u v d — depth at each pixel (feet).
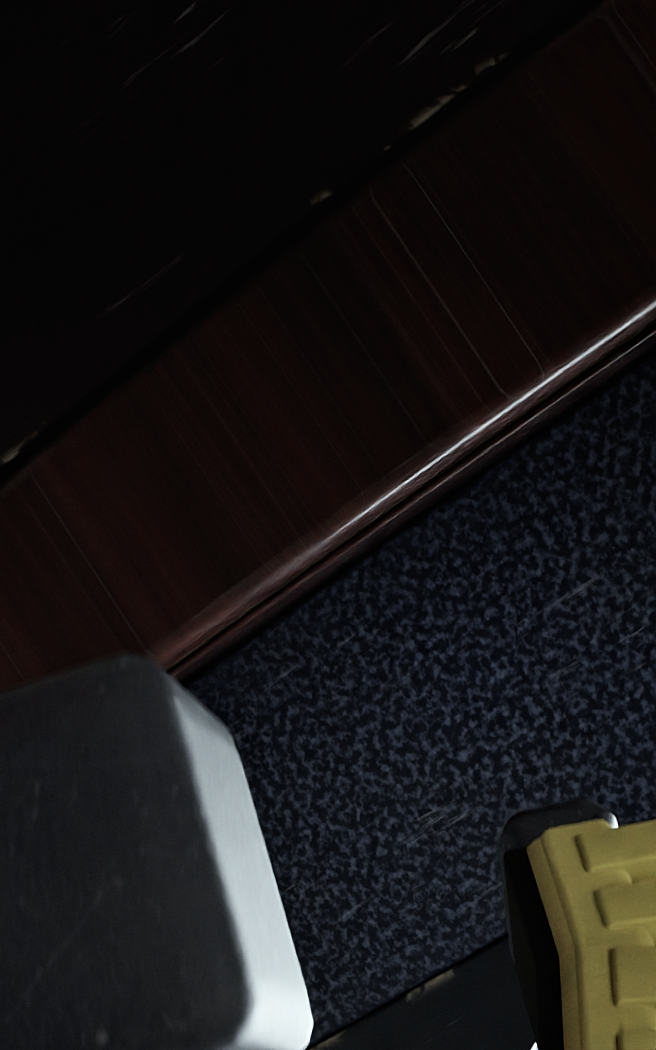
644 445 1.886
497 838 2.069
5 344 1.928
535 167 1.652
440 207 1.695
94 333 1.887
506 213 1.674
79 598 1.952
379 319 1.747
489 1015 2.133
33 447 1.970
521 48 1.657
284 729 2.130
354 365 1.769
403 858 2.119
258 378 1.809
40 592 1.967
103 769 0.462
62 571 1.950
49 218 1.869
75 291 1.881
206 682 2.150
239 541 1.866
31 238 1.883
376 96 1.710
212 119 1.776
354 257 1.739
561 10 1.626
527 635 1.991
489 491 1.962
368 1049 2.205
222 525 1.868
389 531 1.970
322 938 2.187
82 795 0.462
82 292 1.879
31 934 0.462
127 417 1.873
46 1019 0.460
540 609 1.977
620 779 1.997
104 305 1.874
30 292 1.900
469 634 2.015
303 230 1.809
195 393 1.838
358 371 1.769
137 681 0.464
